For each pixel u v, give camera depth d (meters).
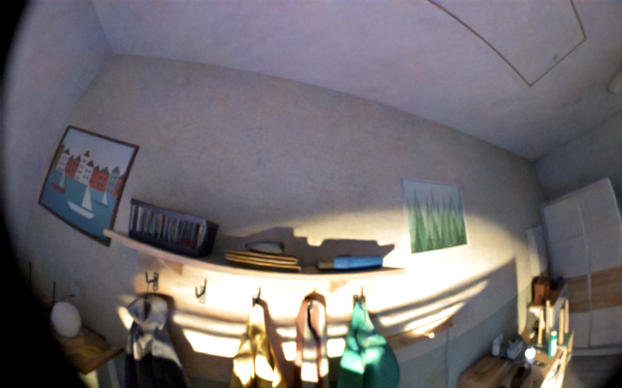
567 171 1.650
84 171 0.371
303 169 0.862
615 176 0.937
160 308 0.313
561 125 1.362
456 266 0.903
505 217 1.292
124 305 0.271
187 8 0.596
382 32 0.820
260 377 0.317
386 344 0.492
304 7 0.705
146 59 0.744
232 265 0.426
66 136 0.338
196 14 0.638
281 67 1.000
